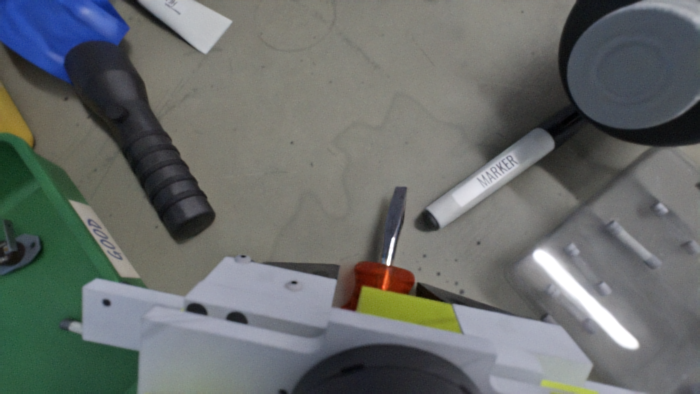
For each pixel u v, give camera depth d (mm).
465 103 235
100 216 233
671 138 163
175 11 255
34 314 216
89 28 231
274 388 96
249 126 242
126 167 240
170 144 220
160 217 207
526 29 246
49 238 228
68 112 255
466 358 90
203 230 225
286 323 102
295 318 103
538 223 211
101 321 117
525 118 229
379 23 255
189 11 258
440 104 236
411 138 231
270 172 232
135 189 236
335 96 243
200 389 97
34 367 208
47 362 208
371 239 216
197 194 210
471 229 213
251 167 234
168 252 223
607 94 153
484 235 212
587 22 167
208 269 218
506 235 211
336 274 157
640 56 138
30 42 225
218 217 227
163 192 204
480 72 240
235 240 222
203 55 259
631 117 150
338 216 221
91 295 114
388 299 104
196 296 104
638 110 147
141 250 225
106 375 204
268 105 245
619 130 178
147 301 114
